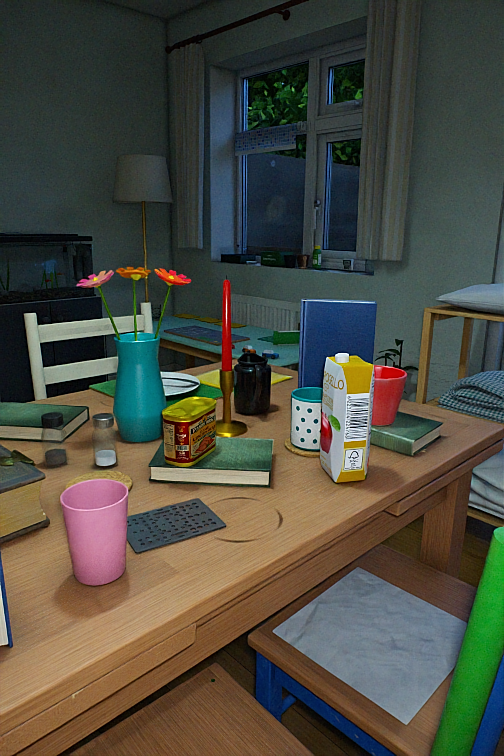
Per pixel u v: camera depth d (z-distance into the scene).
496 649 0.458
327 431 0.860
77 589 0.602
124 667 0.533
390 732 0.767
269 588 0.766
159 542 0.688
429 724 0.780
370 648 0.920
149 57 3.540
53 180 3.277
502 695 0.639
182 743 0.747
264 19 2.968
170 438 0.835
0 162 3.054
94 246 3.542
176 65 3.356
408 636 0.948
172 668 0.663
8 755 0.462
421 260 2.540
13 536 0.692
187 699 0.818
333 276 2.930
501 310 1.794
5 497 0.679
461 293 1.884
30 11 3.002
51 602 0.581
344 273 2.877
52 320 3.067
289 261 3.185
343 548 0.881
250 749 0.740
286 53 3.107
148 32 3.500
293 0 2.673
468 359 2.244
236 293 3.524
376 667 0.880
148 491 0.826
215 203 3.586
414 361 2.659
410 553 1.967
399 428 1.012
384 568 1.139
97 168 3.450
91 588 0.604
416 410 1.204
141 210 3.724
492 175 2.241
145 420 0.995
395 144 2.385
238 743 0.748
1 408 1.094
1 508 0.678
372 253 2.570
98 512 0.577
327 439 0.862
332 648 0.919
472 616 0.468
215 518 0.746
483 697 0.477
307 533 0.718
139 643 0.538
